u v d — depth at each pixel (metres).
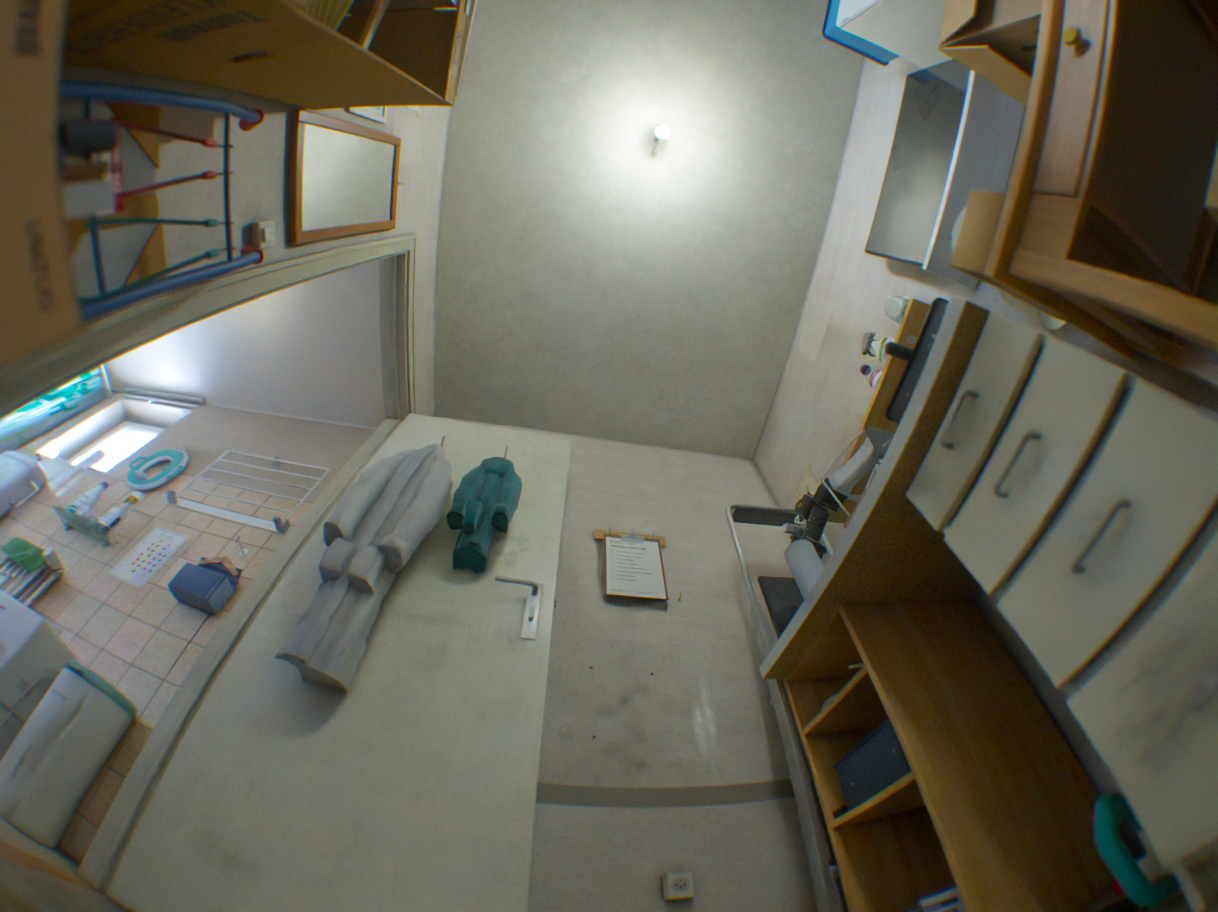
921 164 1.074
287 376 2.035
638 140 1.751
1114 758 0.227
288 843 0.508
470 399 2.389
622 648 1.320
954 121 0.899
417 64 0.752
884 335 1.461
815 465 1.875
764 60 1.536
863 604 0.867
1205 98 0.209
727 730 1.101
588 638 1.335
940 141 0.973
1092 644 0.305
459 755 0.778
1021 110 0.733
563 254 2.017
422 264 1.822
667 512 2.002
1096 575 0.322
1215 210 0.172
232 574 1.158
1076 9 0.243
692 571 1.683
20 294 0.134
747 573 1.383
